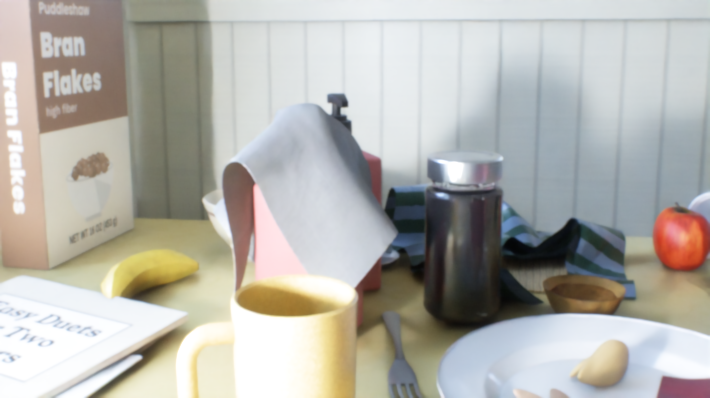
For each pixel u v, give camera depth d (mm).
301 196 622
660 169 1377
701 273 865
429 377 609
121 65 1021
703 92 1345
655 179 1383
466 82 1408
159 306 768
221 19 1455
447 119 1425
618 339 637
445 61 1408
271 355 442
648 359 615
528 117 1401
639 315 739
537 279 837
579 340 638
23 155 866
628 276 856
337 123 685
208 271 879
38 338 641
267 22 1448
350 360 465
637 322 656
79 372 580
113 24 998
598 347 578
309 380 445
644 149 1377
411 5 1393
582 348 633
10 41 846
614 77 1365
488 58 1395
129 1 1478
